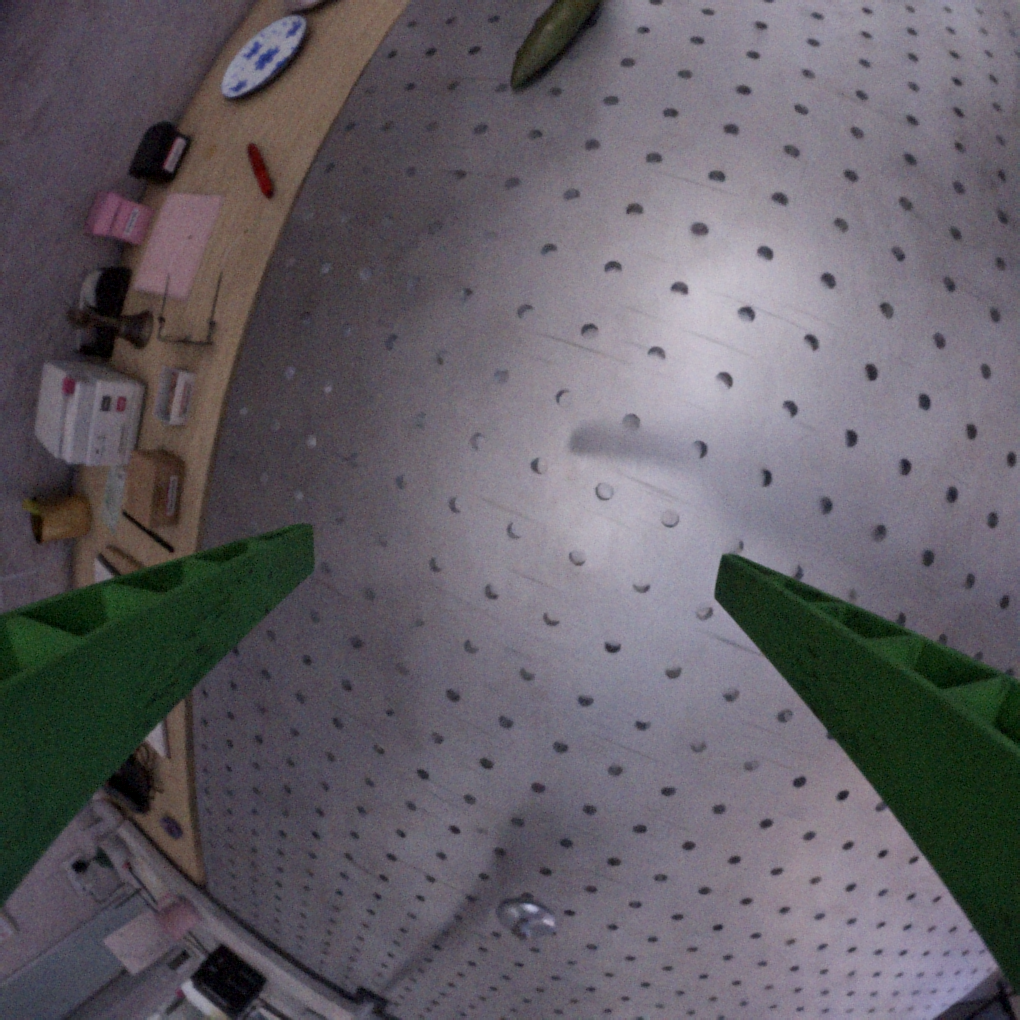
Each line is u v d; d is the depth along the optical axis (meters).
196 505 0.489
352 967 0.503
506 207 0.314
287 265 0.377
